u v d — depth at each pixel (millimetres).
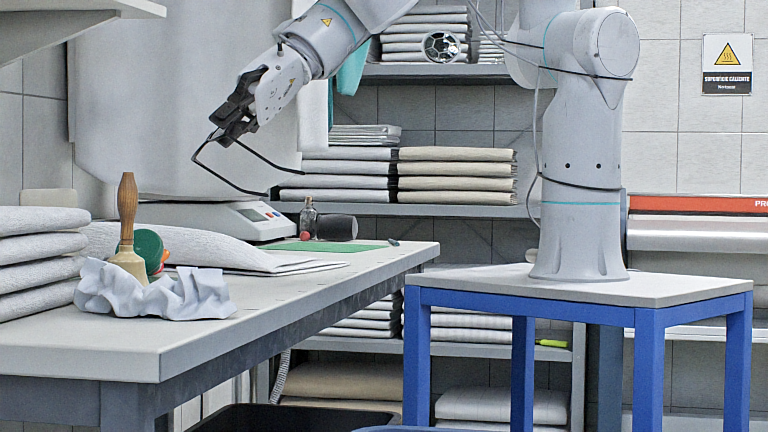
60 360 1035
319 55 1725
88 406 1059
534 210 3271
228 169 2211
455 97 3765
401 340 3438
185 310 1222
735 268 3227
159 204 2395
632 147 3652
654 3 3620
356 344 3396
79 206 2360
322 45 1724
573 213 1719
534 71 1787
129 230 1355
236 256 1719
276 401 2897
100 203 2455
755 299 3433
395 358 3842
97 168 2195
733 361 1766
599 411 3202
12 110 2089
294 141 2219
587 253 1715
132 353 1020
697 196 3331
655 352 1515
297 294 1474
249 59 2178
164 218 2393
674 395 3655
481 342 3394
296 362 3875
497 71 3277
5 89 2063
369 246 2375
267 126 2190
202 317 1206
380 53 3812
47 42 1904
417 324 1776
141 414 1050
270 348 1458
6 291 1159
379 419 2333
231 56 2194
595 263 1714
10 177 2087
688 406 3647
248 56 2178
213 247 1738
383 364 3734
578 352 3257
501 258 3754
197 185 2200
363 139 3477
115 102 2207
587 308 1580
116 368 1024
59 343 1041
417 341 1777
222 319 1222
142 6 1883
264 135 2191
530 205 3470
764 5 3550
